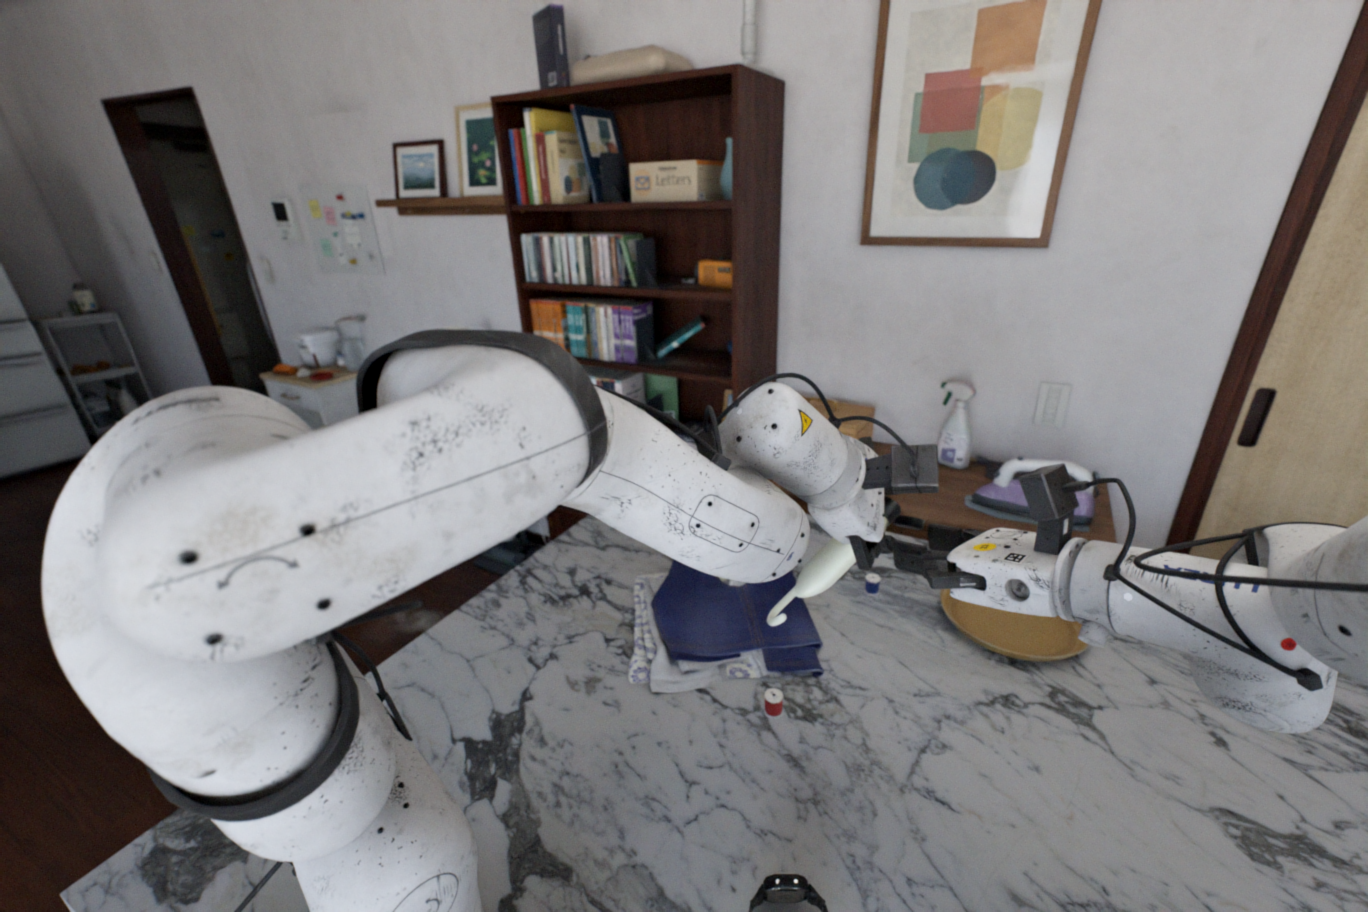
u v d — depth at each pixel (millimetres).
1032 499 539
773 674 970
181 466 219
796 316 1873
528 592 1192
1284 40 1210
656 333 2122
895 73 1507
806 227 1762
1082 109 1378
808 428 502
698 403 2141
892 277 1697
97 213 3825
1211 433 1465
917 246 1638
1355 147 1222
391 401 309
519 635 1075
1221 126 1287
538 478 286
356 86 2416
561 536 1387
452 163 2318
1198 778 795
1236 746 839
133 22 2950
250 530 216
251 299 5321
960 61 1436
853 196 1671
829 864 698
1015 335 1600
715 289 1715
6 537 3082
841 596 1157
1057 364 1577
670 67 1581
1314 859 706
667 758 833
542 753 845
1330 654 361
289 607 231
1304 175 1250
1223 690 475
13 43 3538
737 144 1467
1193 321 1416
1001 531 624
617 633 1074
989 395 1683
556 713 910
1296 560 383
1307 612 361
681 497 413
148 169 3513
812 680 960
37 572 2780
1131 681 945
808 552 1301
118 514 210
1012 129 1434
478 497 267
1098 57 1337
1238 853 710
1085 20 1308
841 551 704
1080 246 1466
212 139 2994
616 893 674
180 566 207
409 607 324
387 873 378
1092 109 1370
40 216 4100
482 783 804
